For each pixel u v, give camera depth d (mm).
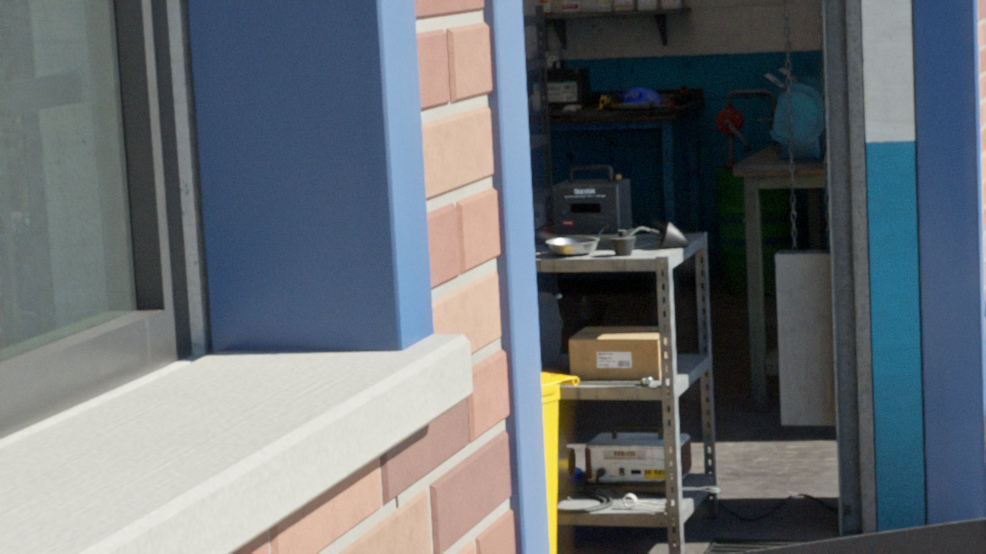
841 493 6575
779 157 8303
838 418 6535
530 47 11710
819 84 8442
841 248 6501
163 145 1838
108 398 1718
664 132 10925
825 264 6561
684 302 10897
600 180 6753
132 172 1827
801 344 6617
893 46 6319
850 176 6462
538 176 11804
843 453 6588
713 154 11516
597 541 6657
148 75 1813
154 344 1819
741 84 11420
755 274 8248
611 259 6336
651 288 11385
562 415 8452
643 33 11528
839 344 6544
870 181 6393
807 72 11316
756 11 11344
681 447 6725
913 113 6330
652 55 11534
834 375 6602
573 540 6682
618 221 6648
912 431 6464
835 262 6509
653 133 11589
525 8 11686
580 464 7646
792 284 6598
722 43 11418
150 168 1822
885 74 6336
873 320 6449
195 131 1869
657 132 11582
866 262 6430
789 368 6638
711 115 11488
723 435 7970
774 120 8193
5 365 1619
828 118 6415
